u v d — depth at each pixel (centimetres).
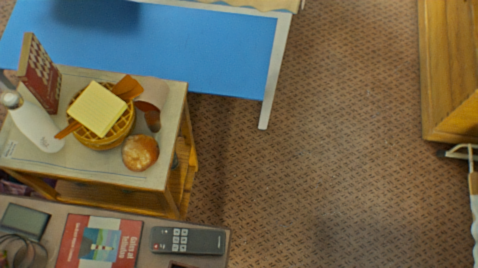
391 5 223.8
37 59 103.9
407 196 182.9
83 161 110.4
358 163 188.5
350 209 180.2
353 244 174.5
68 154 111.1
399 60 210.3
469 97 158.5
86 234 101.8
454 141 190.6
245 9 118.9
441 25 192.8
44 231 103.1
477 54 153.5
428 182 185.6
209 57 181.6
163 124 115.1
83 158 110.7
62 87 119.0
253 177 184.9
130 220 103.3
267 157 188.7
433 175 186.9
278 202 180.8
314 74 206.2
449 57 179.9
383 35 216.1
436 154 189.8
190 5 120.4
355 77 206.0
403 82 205.4
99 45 183.0
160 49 182.8
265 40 185.7
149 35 185.5
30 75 99.7
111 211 105.6
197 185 183.0
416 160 189.6
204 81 176.9
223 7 119.3
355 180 185.3
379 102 200.8
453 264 172.1
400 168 187.9
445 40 186.3
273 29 188.1
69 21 187.6
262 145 191.0
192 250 99.8
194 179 184.1
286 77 205.2
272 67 144.3
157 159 109.6
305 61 209.0
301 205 180.5
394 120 197.2
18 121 94.0
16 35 184.2
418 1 223.6
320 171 186.6
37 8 190.1
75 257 99.7
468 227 178.2
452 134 185.6
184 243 100.4
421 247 174.5
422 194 183.4
